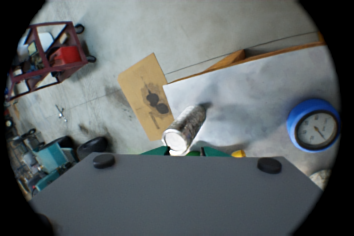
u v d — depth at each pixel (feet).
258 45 2.837
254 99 0.585
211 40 3.182
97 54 4.886
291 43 2.525
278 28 2.525
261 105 0.581
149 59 4.061
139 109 5.038
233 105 0.634
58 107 8.001
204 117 0.631
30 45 3.470
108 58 4.735
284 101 0.535
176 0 3.125
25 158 11.890
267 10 2.479
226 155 0.277
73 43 4.486
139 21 3.728
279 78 0.512
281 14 2.396
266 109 0.578
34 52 3.435
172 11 3.270
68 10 4.669
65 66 3.941
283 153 0.615
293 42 2.501
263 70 0.527
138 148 6.009
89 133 7.417
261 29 2.669
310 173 0.587
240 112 0.633
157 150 0.310
